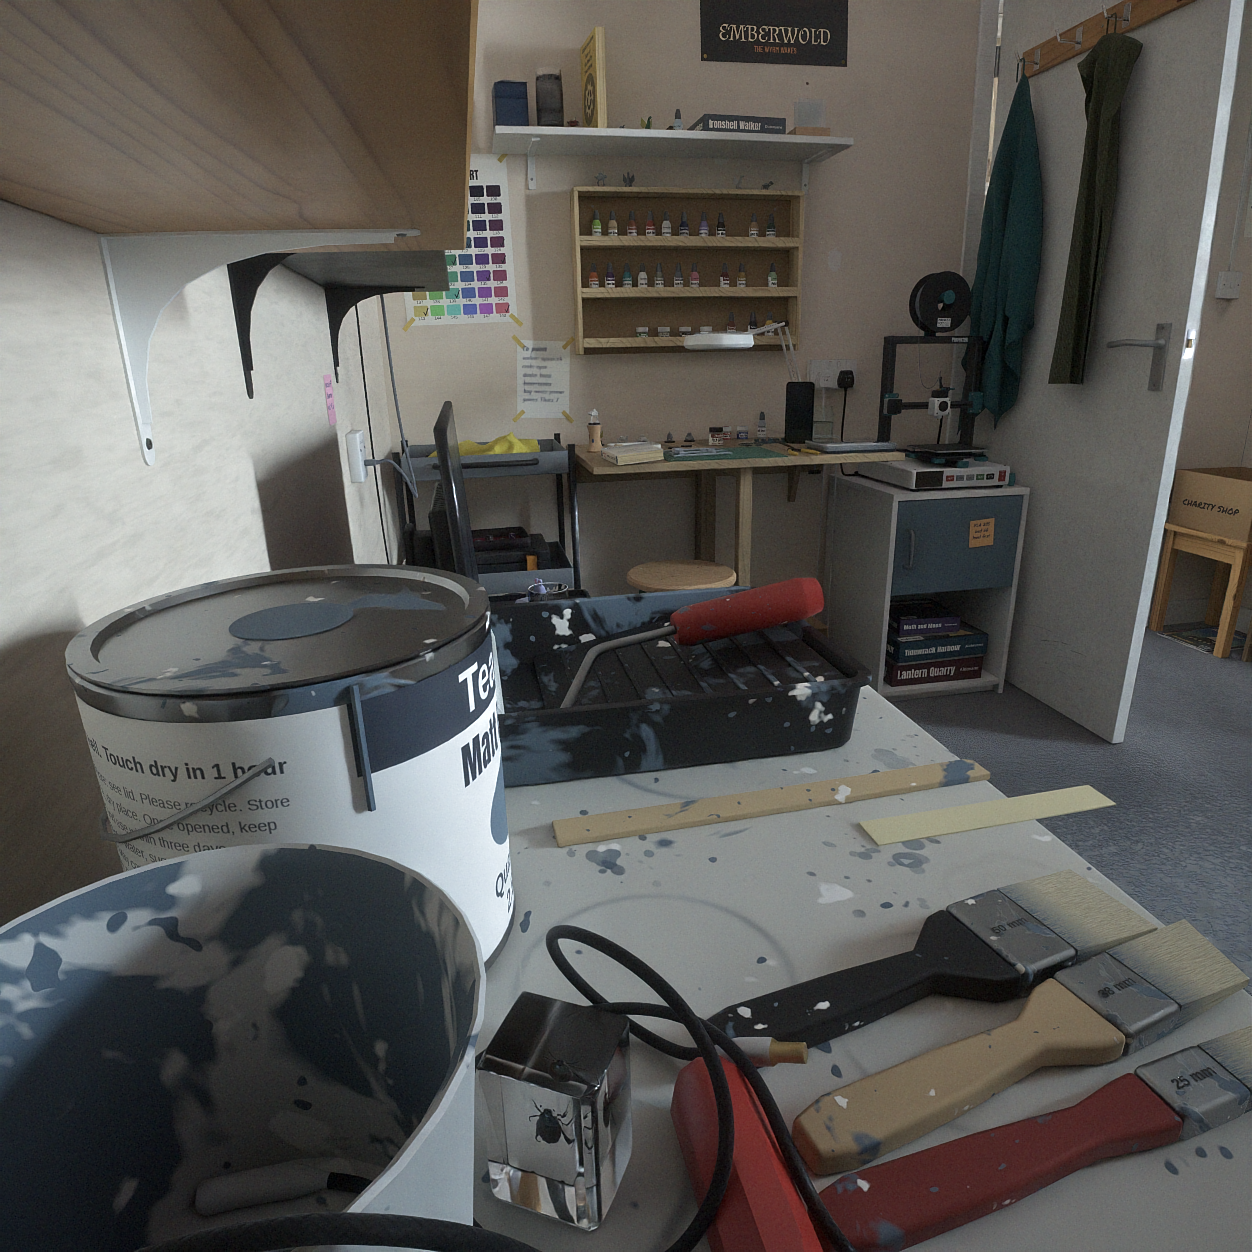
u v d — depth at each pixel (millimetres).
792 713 531
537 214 2116
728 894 408
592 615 720
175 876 237
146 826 282
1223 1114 267
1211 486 2594
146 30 187
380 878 236
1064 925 355
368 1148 264
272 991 252
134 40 192
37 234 390
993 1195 243
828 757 544
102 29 184
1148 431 1848
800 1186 240
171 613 352
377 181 364
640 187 2077
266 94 239
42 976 214
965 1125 278
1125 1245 235
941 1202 240
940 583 2234
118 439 474
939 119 2237
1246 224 2522
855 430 2483
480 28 1953
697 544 2478
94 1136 226
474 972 193
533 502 2358
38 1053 212
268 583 397
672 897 406
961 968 332
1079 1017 306
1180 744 2050
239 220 444
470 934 205
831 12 2093
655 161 2131
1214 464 2788
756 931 380
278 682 263
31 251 384
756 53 2091
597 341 2179
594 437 2122
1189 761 1963
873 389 2453
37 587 372
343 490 1325
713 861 435
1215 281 2565
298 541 954
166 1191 245
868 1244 231
